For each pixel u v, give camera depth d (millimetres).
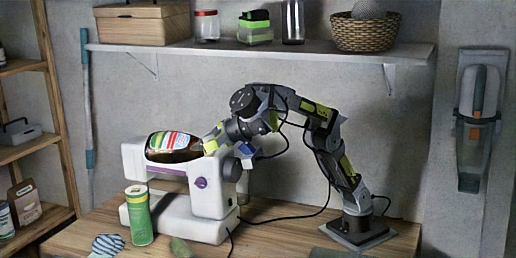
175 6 1569
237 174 1492
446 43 1321
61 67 2028
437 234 1506
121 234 1599
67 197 2206
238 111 1062
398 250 1447
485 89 1223
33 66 1930
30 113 2196
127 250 1509
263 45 1477
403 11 1406
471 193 1391
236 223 1598
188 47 1501
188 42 1590
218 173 1455
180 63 1779
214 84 1747
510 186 1371
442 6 1295
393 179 1583
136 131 1971
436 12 1371
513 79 1281
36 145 1988
